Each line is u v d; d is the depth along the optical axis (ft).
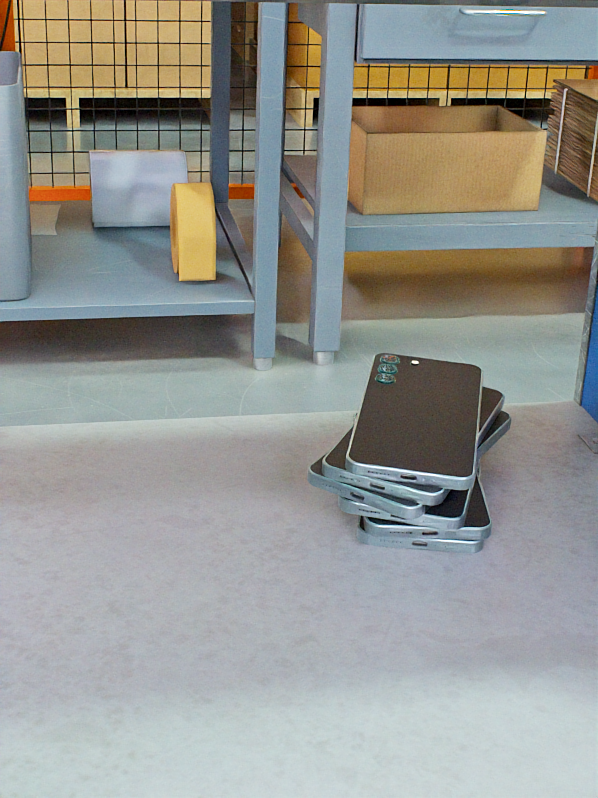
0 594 2.082
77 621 2.020
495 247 8.064
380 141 7.890
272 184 7.212
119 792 1.665
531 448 2.661
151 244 8.423
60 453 2.558
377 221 7.955
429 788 1.694
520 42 7.094
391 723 1.816
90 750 1.738
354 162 8.172
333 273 7.541
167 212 8.740
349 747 1.765
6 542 2.234
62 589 2.103
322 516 2.362
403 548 2.266
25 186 7.292
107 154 8.654
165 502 2.388
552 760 1.755
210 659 1.940
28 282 7.346
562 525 2.364
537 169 8.203
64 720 1.795
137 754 1.735
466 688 1.898
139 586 2.120
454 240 7.992
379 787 1.692
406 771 1.723
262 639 1.994
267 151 7.128
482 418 2.469
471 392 2.501
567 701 1.878
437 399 2.464
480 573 2.198
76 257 8.110
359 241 7.874
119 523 2.310
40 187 9.709
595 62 7.292
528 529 2.345
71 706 1.824
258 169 7.164
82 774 1.694
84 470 2.495
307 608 2.079
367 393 2.465
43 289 7.529
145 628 2.009
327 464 2.260
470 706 1.858
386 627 2.037
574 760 1.757
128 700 1.841
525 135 8.088
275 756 1.741
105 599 2.080
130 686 1.872
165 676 1.897
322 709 1.839
